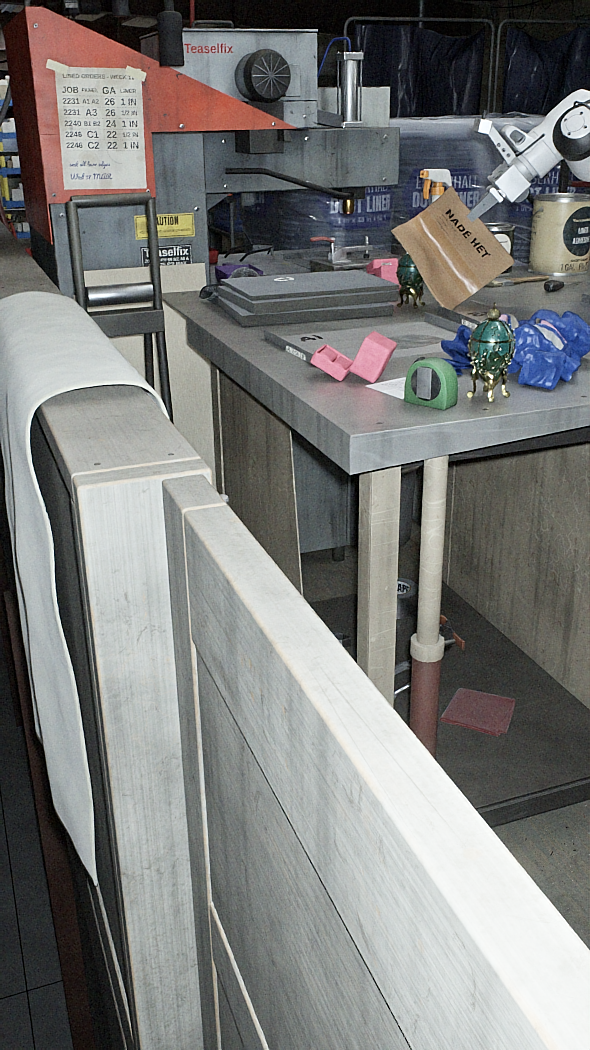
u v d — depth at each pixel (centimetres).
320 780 61.2
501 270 210.5
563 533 216.9
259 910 85.8
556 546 220.3
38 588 143.3
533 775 194.8
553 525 220.1
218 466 238.3
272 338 182.5
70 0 766.0
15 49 254.6
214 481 274.5
